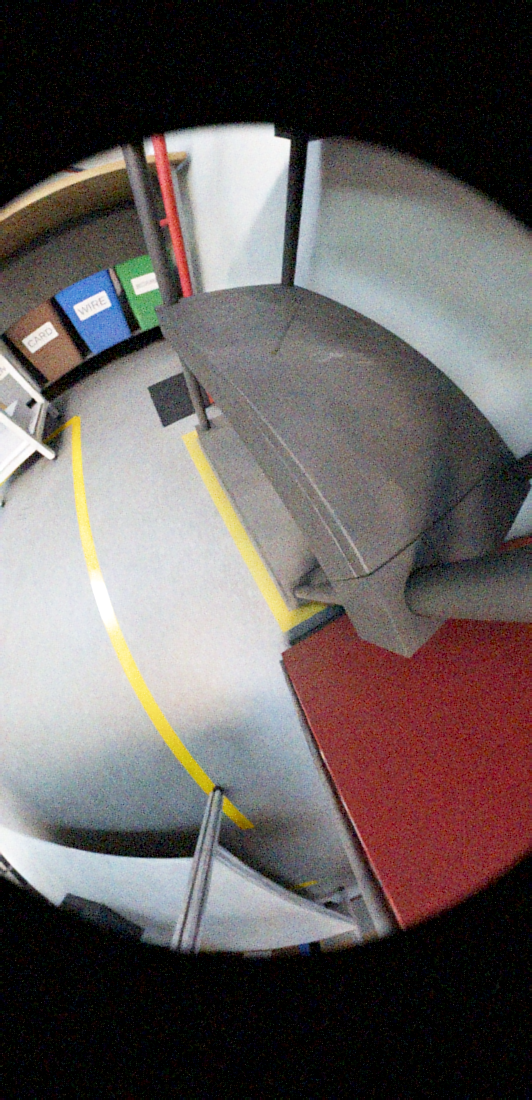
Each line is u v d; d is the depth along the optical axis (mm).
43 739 361
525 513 158
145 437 653
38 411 560
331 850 252
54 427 711
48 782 293
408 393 147
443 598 73
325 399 139
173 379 734
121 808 308
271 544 485
